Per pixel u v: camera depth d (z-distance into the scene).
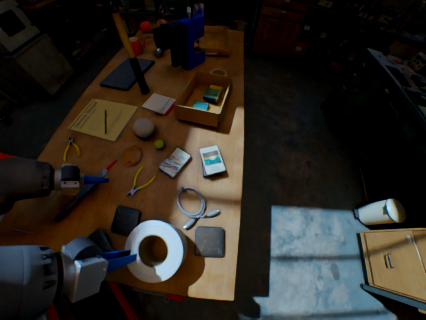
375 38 1.766
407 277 0.765
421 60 1.045
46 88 1.525
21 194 0.270
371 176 1.460
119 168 0.527
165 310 0.925
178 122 0.632
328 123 1.844
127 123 0.615
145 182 0.514
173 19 1.938
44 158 0.515
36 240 0.392
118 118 0.617
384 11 1.659
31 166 0.285
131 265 0.317
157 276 0.313
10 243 0.378
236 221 0.484
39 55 1.371
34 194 0.291
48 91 1.555
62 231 0.415
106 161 0.534
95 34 2.174
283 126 1.728
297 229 1.246
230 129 0.635
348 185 1.470
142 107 0.656
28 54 1.269
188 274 0.406
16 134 1.424
